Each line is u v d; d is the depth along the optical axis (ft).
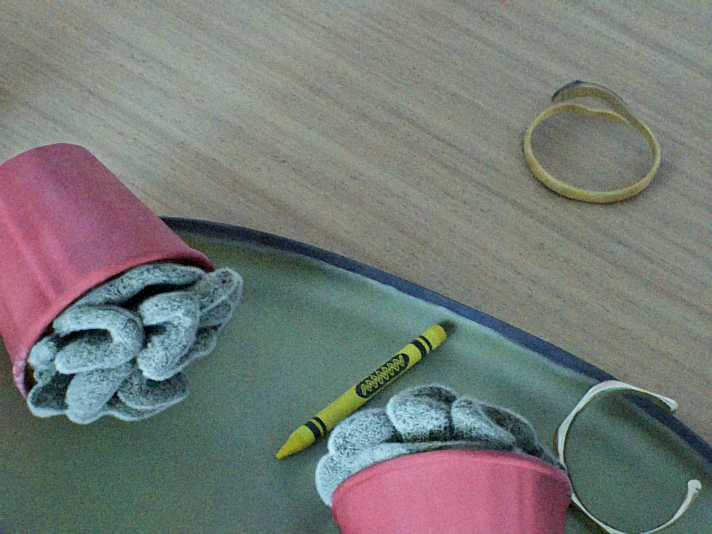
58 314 2.104
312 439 2.287
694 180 2.720
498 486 1.979
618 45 2.899
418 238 2.584
